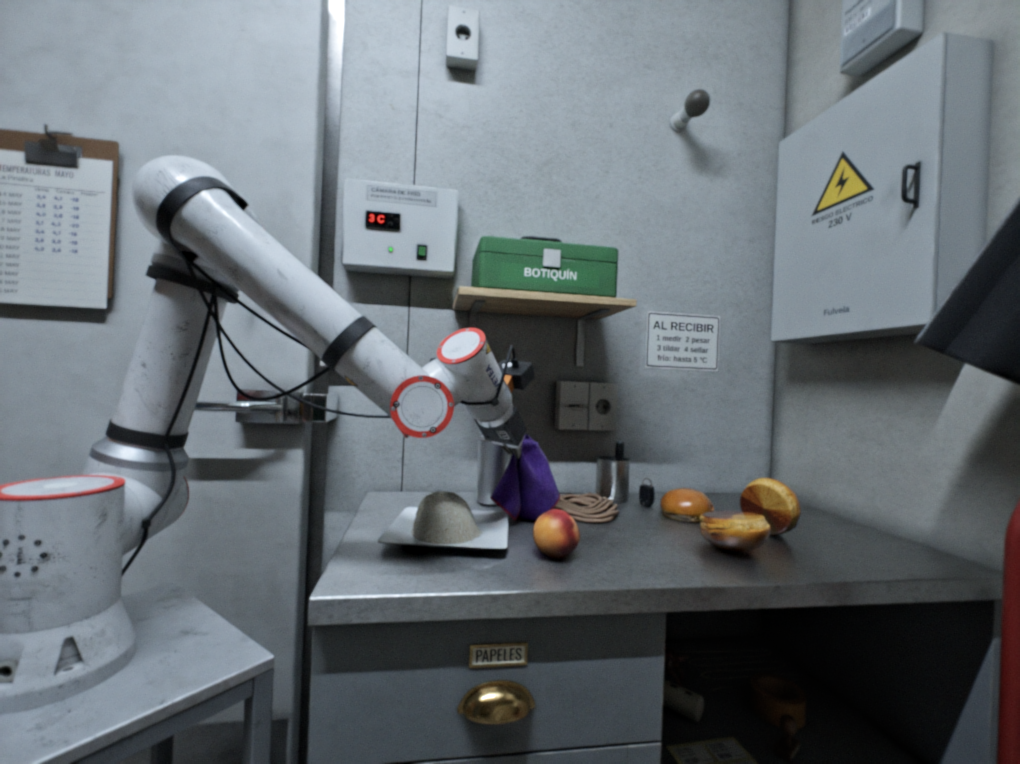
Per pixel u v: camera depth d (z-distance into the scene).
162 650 0.585
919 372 0.919
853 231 0.955
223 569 1.002
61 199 0.934
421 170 1.147
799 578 0.691
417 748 0.610
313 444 1.107
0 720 0.460
